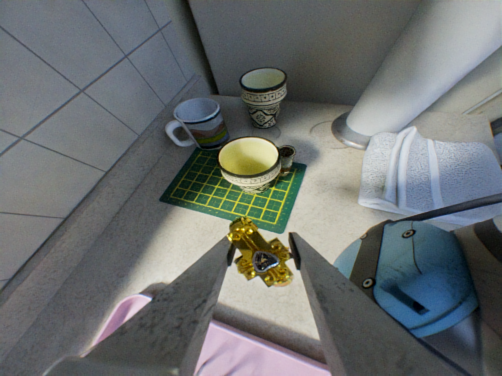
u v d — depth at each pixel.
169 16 0.298
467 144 0.262
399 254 0.088
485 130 0.311
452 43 0.169
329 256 0.243
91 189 0.274
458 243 0.080
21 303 0.225
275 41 0.316
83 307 0.247
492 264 0.063
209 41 0.346
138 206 0.318
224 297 0.234
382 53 0.292
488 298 0.061
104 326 0.216
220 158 0.212
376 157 0.270
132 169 0.313
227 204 0.297
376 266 0.093
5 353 0.227
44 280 0.241
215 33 0.329
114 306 0.244
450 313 0.064
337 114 0.371
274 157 0.222
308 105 0.395
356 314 0.053
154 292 0.246
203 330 0.055
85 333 0.232
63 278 0.264
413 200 0.233
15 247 0.213
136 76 0.280
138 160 0.319
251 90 0.269
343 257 0.135
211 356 0.203
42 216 0.227
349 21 0.263
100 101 0.245
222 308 0.228
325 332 0.052
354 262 0.116
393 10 0.240
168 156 0.369
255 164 0.280
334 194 0.286
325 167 0.312
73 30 0.197
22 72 0.174
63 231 0.246
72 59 0.205
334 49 0.304
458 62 0.183
